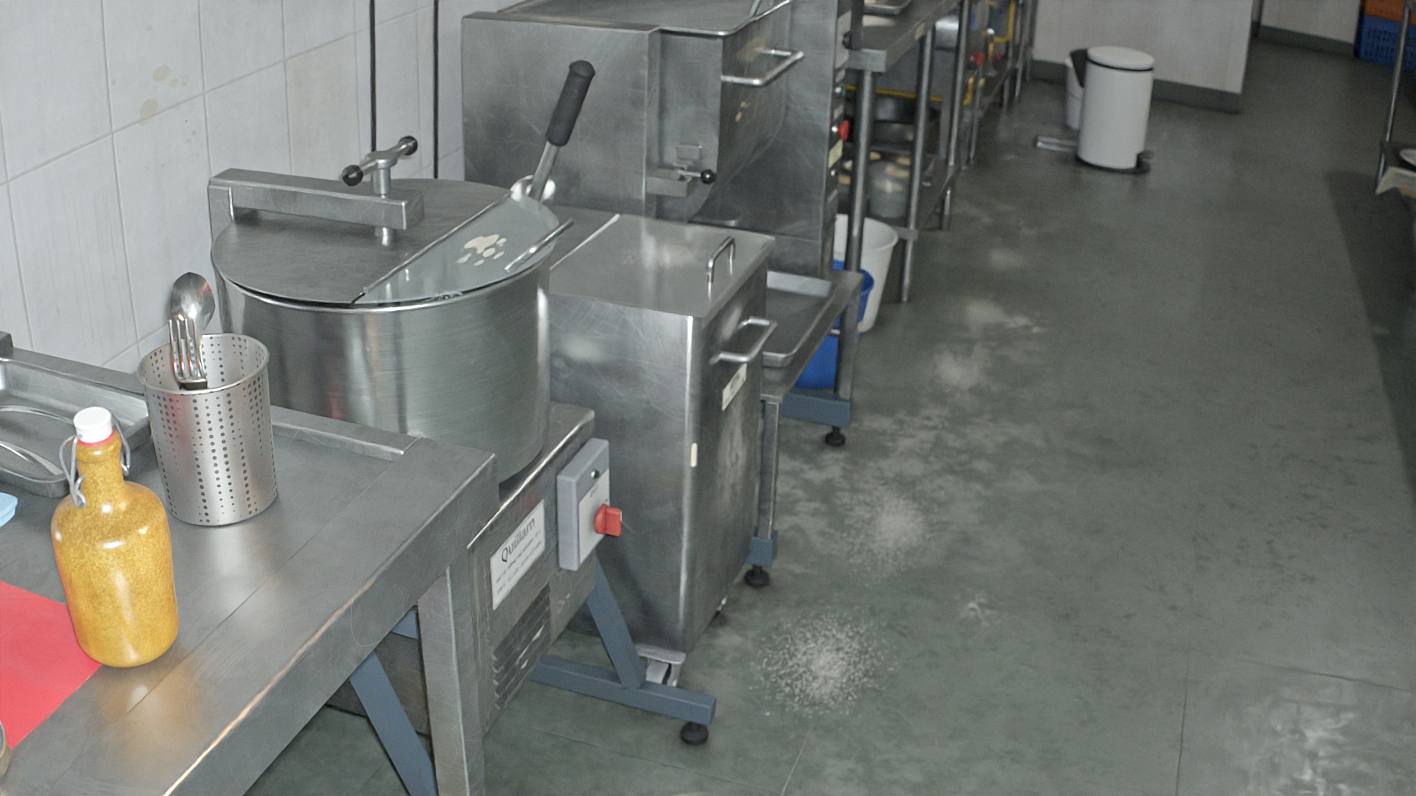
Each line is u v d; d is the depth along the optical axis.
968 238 4.267
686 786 2.074
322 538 1.068
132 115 1.671
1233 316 3.817
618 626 2.116
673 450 2.013
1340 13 7.544
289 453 1.213
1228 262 4.216
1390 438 3.178
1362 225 4.677
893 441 3.076
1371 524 2.811
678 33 2.633
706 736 2.161
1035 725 2.221
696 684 2.298
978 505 2.843
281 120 2.004
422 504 1.120
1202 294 3.955
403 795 2.021
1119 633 2.453
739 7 2.380
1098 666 2.365
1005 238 4.285
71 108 1.553
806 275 2.799
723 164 2.346
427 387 1.525
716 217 2.807
